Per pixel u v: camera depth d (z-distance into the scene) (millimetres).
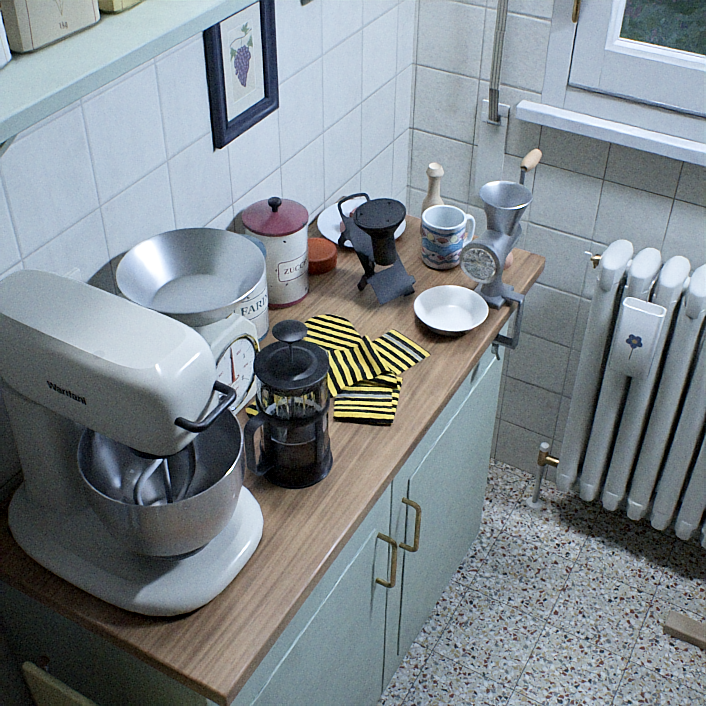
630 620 2233
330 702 1659
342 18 1743
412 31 2020
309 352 1294
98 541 1236
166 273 1392
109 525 1126
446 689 2094
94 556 1217
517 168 2083
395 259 1641
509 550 2389
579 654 2163
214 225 1591
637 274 1906
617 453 2194
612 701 2074
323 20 1686
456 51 2000
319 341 1606
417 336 1623
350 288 1727
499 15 1880
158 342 1052
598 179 2000
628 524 2455
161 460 1162
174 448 1066
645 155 1917
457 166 2159
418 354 1583
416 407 1488
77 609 1199
